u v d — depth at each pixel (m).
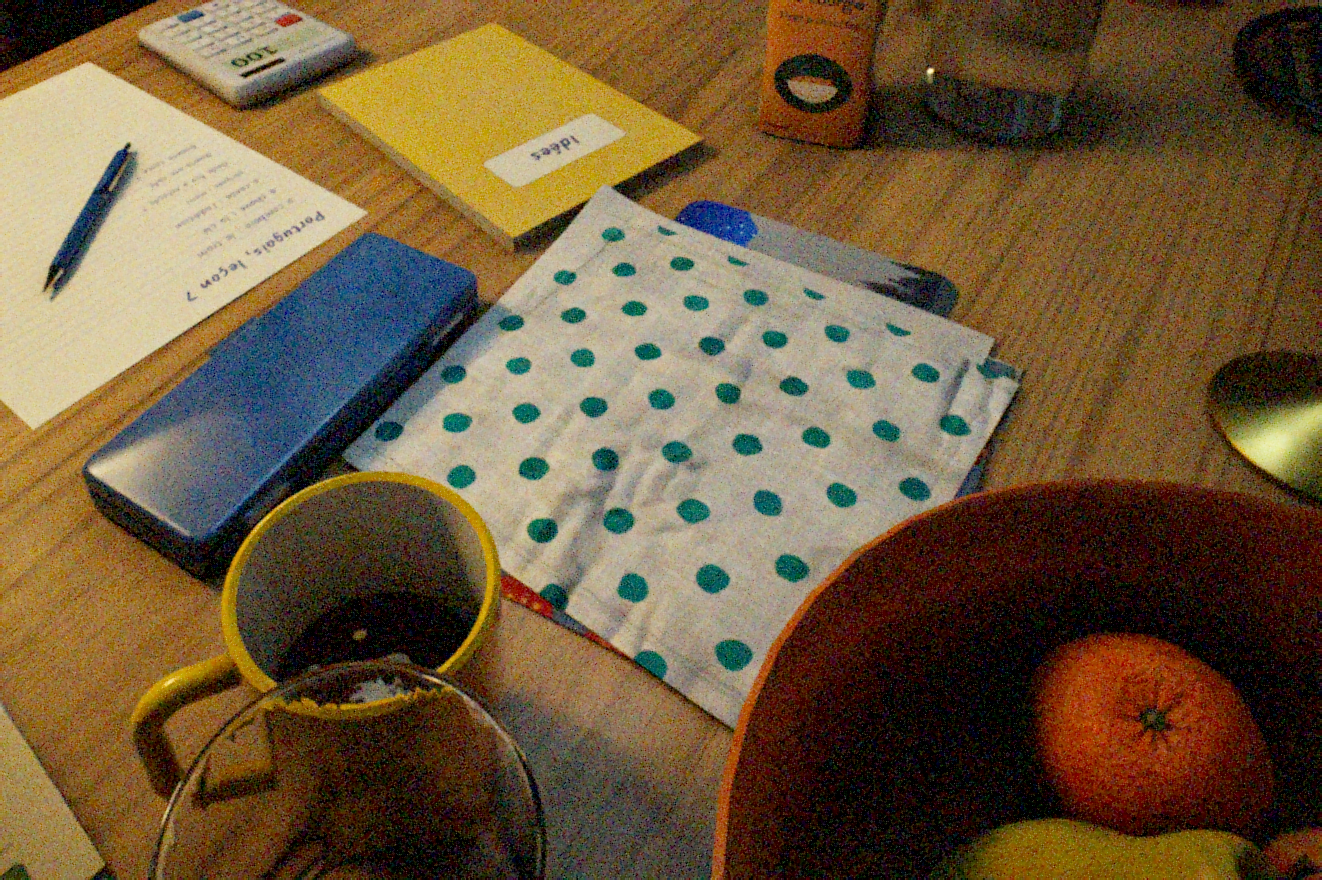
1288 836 0.283
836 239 0.609
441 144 0.683
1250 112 0.701
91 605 0.434
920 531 0.320
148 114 0.746
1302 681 0.329
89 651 0.418
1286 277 0.569
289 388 0.496
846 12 0.635
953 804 0.333
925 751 0.337
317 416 0.481
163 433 0.476
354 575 0.382
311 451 0.472
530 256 0.606
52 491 0.482
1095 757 0.297
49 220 0.649
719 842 0.252
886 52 0.783
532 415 0.501
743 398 0.505
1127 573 0.338
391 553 0.379
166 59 0.803
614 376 0.520
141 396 0.528
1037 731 0.312
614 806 0.364
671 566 0.434
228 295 0.586
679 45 0.802
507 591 0.431
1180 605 0.337
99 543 0.458
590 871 0.348
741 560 0.434
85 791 0.374
